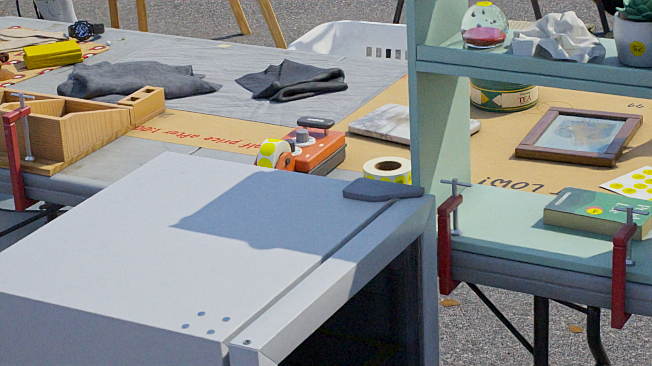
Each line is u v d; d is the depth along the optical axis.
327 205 2.075
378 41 4.889
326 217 2.037
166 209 2.090
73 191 2.517
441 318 3.568
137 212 2.086
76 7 6.252
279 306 1.803
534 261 2.131
